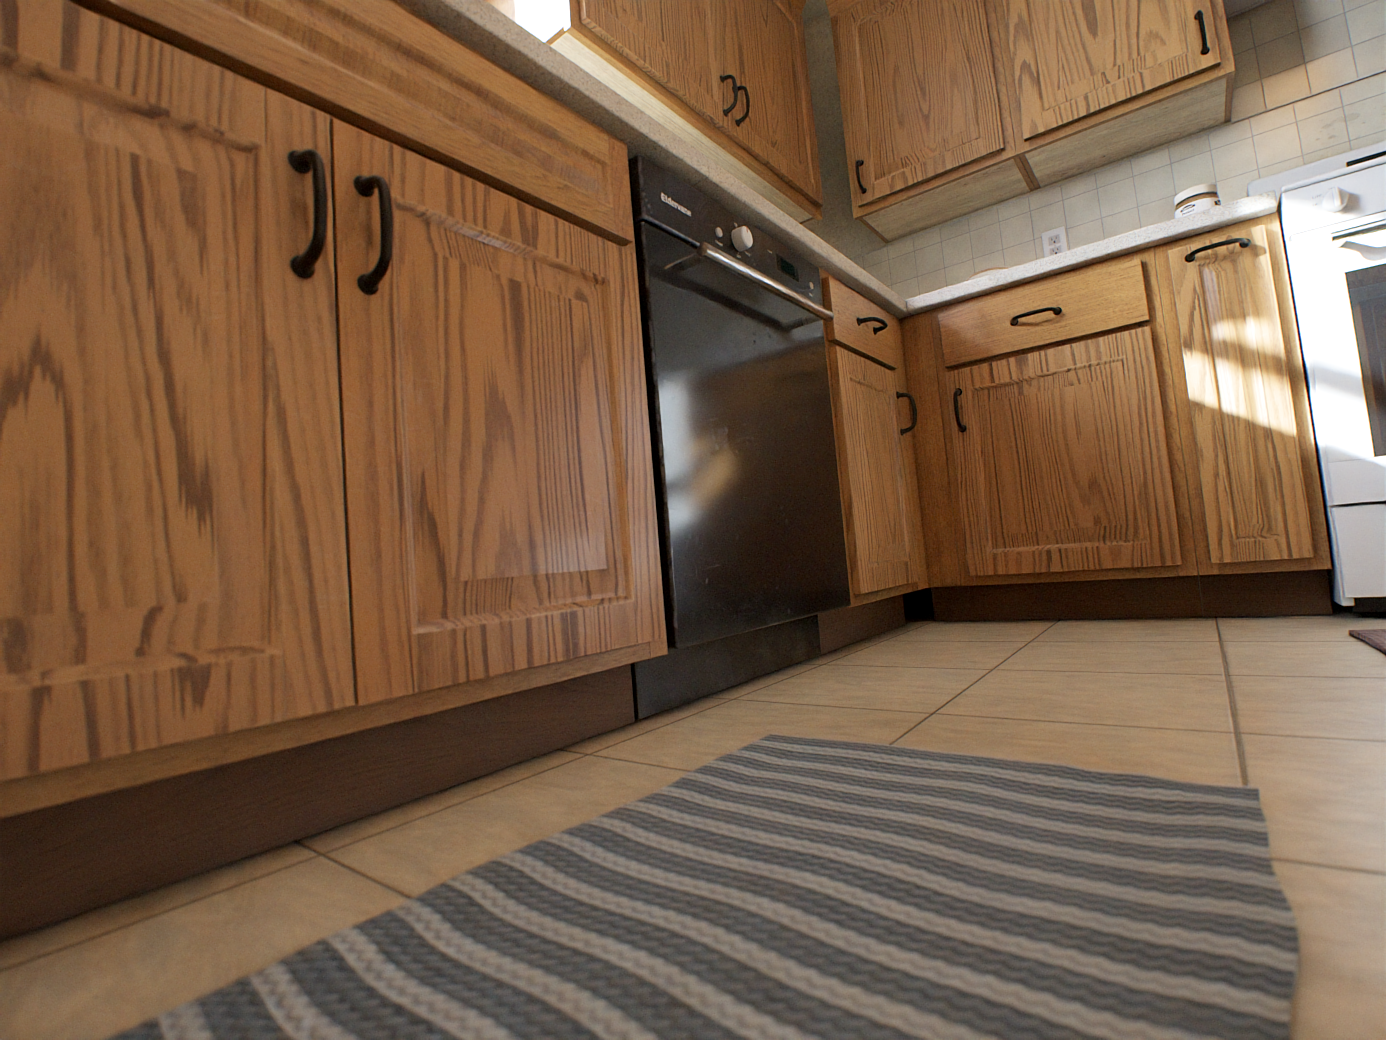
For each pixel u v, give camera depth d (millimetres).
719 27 1830
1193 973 321
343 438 605
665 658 1060
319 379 591
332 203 623
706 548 1036
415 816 670
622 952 393
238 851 582
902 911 412
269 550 548
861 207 2285
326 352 598
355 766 671
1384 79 1680
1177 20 1715
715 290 1135
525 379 779
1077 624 1612
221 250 541
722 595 1056
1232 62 1655
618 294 924
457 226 729
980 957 358
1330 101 1749
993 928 384
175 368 506
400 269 674
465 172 759
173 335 507
